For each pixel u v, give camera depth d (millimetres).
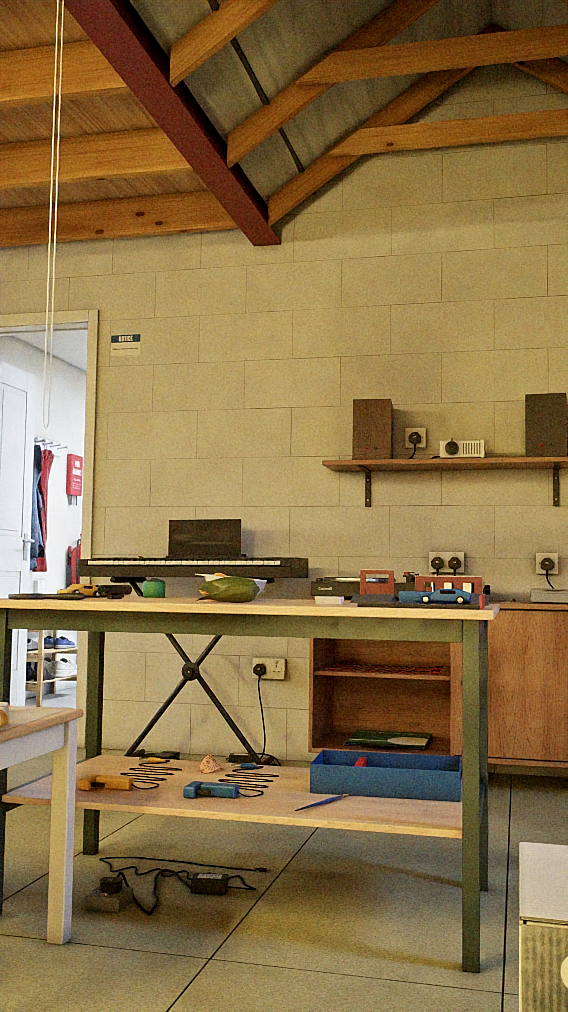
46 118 3555
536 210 4077
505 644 3544
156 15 2814
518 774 3917
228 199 3836
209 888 2379
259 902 2325
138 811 2132
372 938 2102
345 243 4271
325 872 2570
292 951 2022
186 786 2216
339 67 3420
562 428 3764
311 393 4256
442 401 4111
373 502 4150
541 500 3980
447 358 4121
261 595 4239
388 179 4246
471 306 4113
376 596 2395
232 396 4345
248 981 1868
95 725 2723
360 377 4207
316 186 4080
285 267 4331
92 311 4533
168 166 3585
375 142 3990
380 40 3427
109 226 4292
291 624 2079
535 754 3489
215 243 4423
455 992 1833
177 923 2176
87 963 1943
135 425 4449
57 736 2040
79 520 6838
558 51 3235
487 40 3297
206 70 3159
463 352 4106
